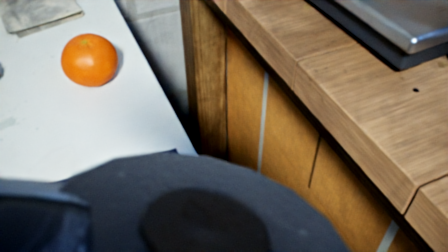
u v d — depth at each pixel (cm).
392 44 36.4
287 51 40.9
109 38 56.9
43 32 58.1
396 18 35.0
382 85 37.1
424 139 32.5
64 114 46.5
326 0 42.6
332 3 41.9
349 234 64.0
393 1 37.0
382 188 33.3
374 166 33.4
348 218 62.9
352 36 42.5
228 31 84.6
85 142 43.5
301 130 68.3
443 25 34.2
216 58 86.8
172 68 96.1
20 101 48.1
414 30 33.8
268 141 82.6
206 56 85.4
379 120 34.0
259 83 78.2
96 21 60.0
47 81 50.6
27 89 49.6
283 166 79.5
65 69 47.2
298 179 75.1
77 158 42.0
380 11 35.8
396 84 37.2
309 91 39.3
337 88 36.8
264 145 85.2
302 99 41.0
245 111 89.4
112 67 48.1
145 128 44.9
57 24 59.3
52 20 58.9
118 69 52.1
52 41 56.5
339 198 63.5
